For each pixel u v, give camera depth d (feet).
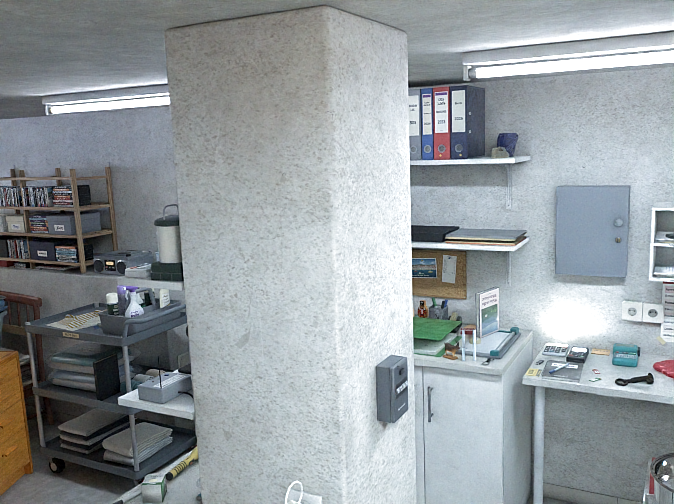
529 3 4.209
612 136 9.496
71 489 11.731
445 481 9.570
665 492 5.408
